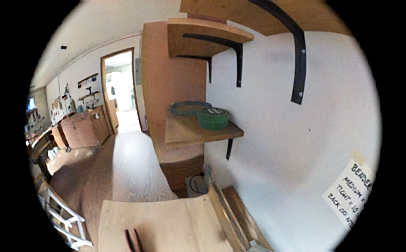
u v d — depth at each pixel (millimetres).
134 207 261
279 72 155
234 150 385
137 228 188
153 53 429
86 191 626
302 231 70
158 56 448
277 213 166
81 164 989
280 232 129
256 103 246
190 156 836
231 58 303
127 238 133
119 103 4065
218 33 180
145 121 2187
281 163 182
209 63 470
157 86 529
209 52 367
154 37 379
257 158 263
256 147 266
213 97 517
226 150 452
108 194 773
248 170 306
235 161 384
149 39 376
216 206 252
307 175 114
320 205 63
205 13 97
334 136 67
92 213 421
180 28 151
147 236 173
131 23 842
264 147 236
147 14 755
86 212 371
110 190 836
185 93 601
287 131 166
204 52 369
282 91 162
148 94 531
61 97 835
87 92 1353
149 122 608
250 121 281
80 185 638
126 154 1531
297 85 120
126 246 106
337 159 57
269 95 199
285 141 172
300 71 106
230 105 374
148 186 1055
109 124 1964
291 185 148
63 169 610
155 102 568
